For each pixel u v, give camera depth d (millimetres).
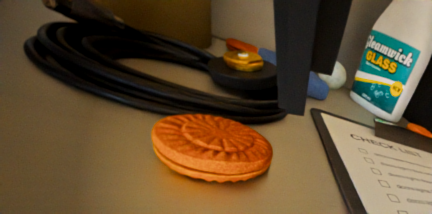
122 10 174
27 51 97
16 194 56
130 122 94
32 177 60
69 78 94
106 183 68
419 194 151
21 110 76
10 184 57
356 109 307
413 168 190
